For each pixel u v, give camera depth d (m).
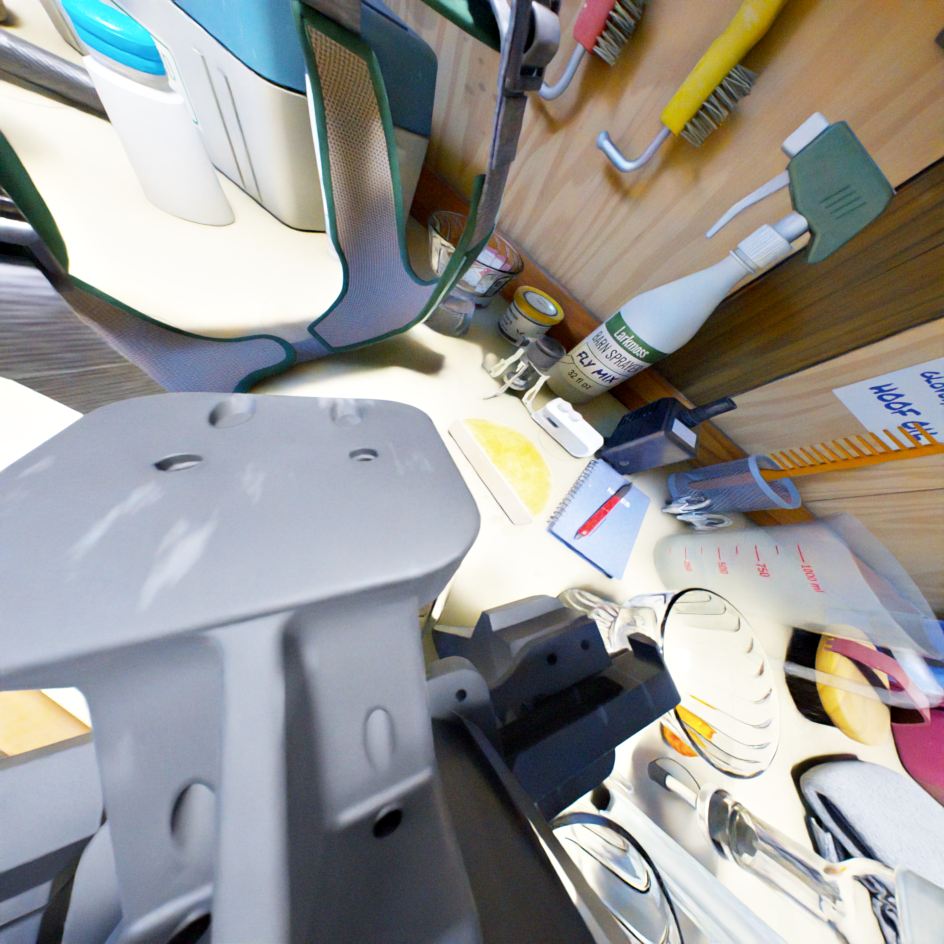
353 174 0.173
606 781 0.182
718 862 0.190
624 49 0.231
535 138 0.297
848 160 0.160
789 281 0.266
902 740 0.337
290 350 0.210
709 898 0.118
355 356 0.252
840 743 0.298
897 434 0.296
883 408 0.289
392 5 0.289
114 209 0.216
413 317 0.214
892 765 0.320
